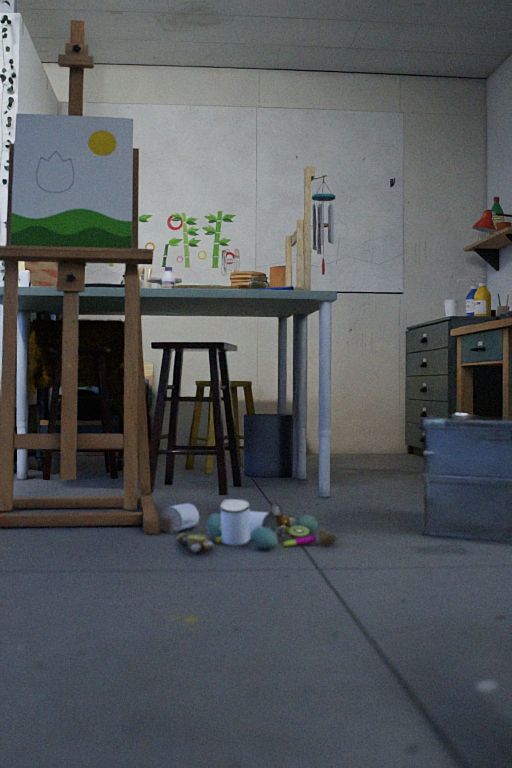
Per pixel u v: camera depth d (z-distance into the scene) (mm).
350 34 5144
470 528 2538
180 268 5682
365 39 5218
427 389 5242
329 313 3482
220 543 2468
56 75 5622
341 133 5774
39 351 4461
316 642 1514
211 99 5707
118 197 2950
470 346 4531
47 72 5617
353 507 3217
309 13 4851
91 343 4470
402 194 5808
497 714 1174
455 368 4840
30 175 2917
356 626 1617
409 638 1539
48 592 1863
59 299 3522
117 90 5655
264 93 5737
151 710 1187
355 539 2544
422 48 5346
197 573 2070
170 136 5678
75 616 1671
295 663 1398
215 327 5707
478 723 1143
